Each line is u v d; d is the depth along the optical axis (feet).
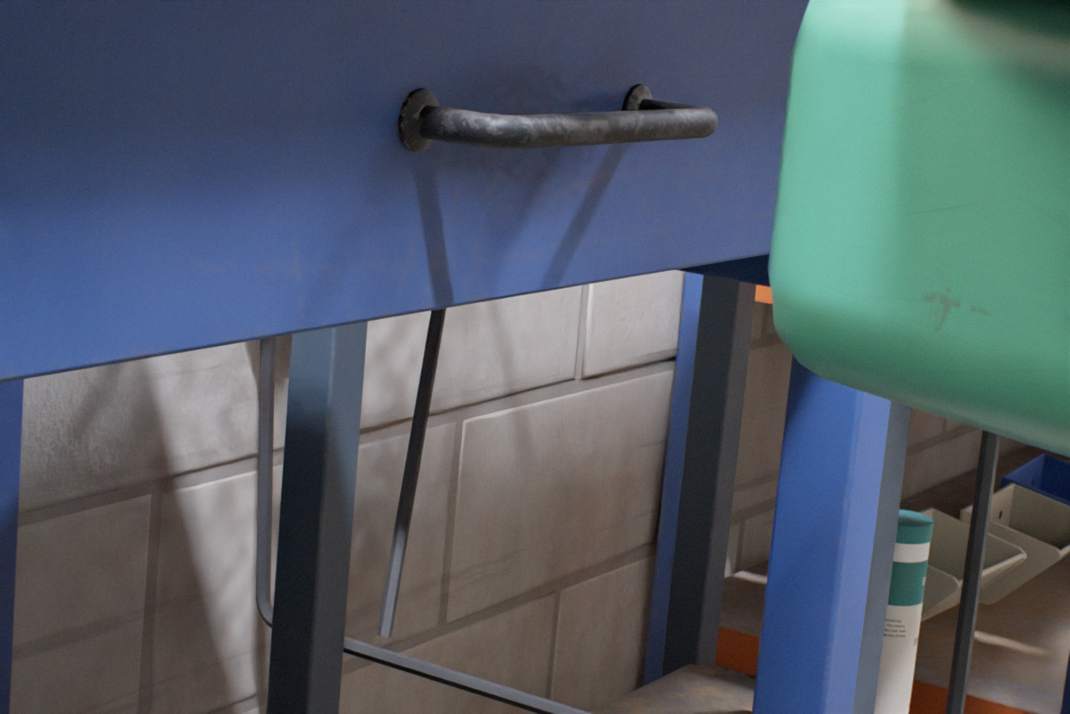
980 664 7.419
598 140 2.354
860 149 1.196
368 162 2.219
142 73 1.914
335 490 5.083
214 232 2.035
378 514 6.243
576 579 7.313
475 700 6.880
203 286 2.035
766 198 3.012
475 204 2.399
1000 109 1.112
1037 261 1.096
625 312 7.255
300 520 5.092
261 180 2.079
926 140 1.155
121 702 5.428
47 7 1.804
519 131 2.224
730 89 2.863
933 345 1.161
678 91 2.745
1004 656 7.529
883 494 4.301
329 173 2.167
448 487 6.534
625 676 7.737
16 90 1.792
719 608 6.981
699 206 2.848
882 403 3.487
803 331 1.247
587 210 2.607
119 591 5.347
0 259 1.810
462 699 6.812
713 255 2.907
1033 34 1.098
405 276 2.310
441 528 6.542
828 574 3.475
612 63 2.595
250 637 5.832
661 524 7.663
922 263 1.161
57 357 1.888
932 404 1.188
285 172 2.108
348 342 5.022
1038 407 1.107
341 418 5.052
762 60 2.927
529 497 6.946
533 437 6.900
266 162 2.081
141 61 1.911
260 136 2.066
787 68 2.995
